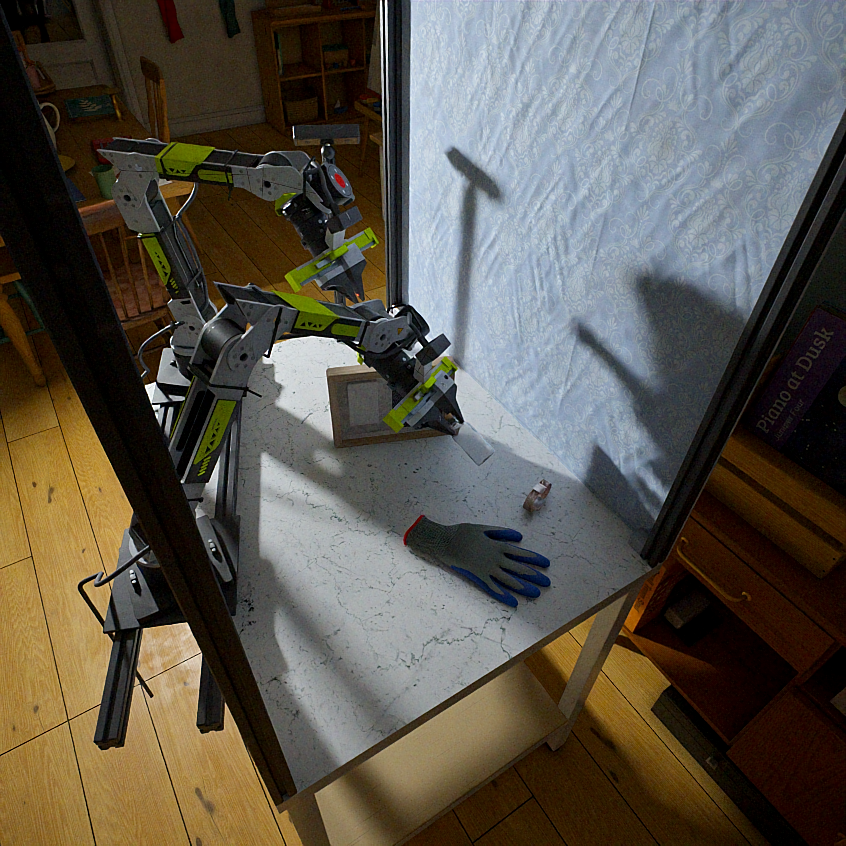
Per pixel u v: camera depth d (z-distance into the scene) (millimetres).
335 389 1116
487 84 1002
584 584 1011
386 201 1376
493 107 1010
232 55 4685
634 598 1128
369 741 829
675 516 943
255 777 1582
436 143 1183
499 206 1087
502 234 1108
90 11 4266
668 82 733
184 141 4736
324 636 936
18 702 1702
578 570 1030
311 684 883
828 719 1218
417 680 890
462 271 1265
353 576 1012
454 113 1103
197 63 4592
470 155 1106
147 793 1550
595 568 1033
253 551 1042
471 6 970
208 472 866
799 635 1184
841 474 1299
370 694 874
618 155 832
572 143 893
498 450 1226
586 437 1109
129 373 309
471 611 971
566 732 1559
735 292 756
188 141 4737
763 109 652
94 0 4159
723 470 1276
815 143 621
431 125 1176
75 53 4358
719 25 660
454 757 1412
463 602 982
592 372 1033
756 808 1495
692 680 1619
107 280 2433
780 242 687
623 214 860
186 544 404
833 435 1294
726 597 1258
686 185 761
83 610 1905
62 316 275
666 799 1567
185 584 427
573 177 915
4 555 2041
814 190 610
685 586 1684
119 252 3493
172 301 1175
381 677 892
